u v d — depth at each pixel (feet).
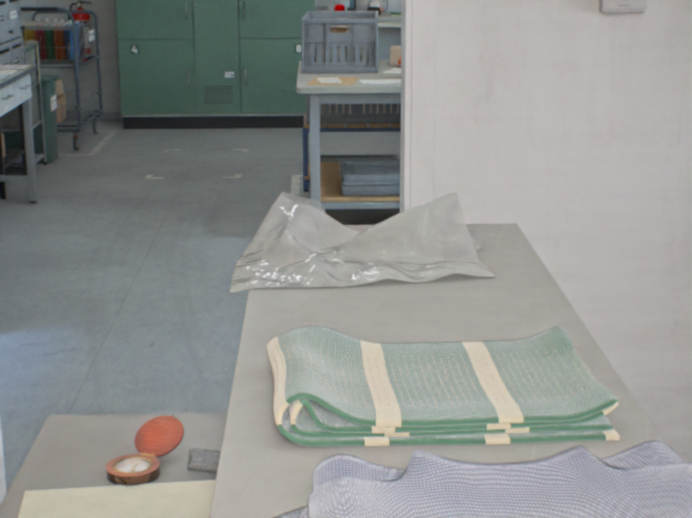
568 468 3.470
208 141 30.210
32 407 13.737
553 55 9.979
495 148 10.162
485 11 9.879
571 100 10.075
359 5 32.808
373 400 3.899
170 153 28.677
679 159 10.219
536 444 3.732
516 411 3.783
